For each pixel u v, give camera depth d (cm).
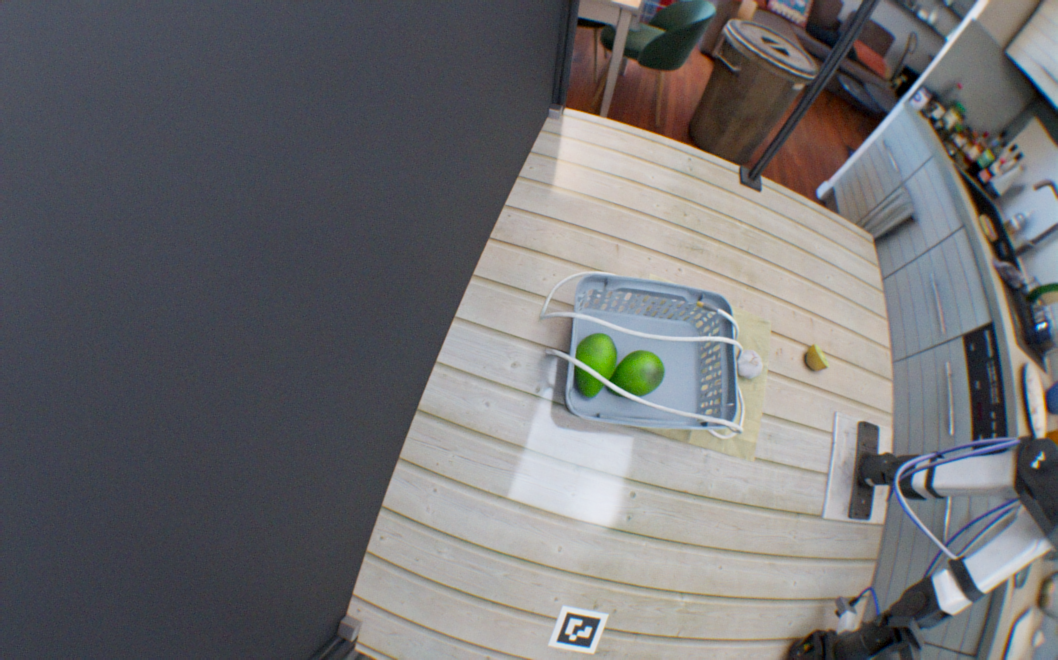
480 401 53.2
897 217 105.5
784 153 192.3
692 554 44.9
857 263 67.1
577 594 42.7
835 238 69.4
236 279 14.7
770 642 37.6
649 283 50.4
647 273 62.4
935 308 82.4
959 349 67.9
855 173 142.2
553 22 52.3
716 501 48.0
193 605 12.1
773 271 64.2
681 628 40.1
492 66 36.7
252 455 18.3
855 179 142.1
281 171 15.4
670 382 54.6
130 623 7.0
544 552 45.2
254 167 13.5
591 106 191.4
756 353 53.6
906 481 34.5
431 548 44.6
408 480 48.2
